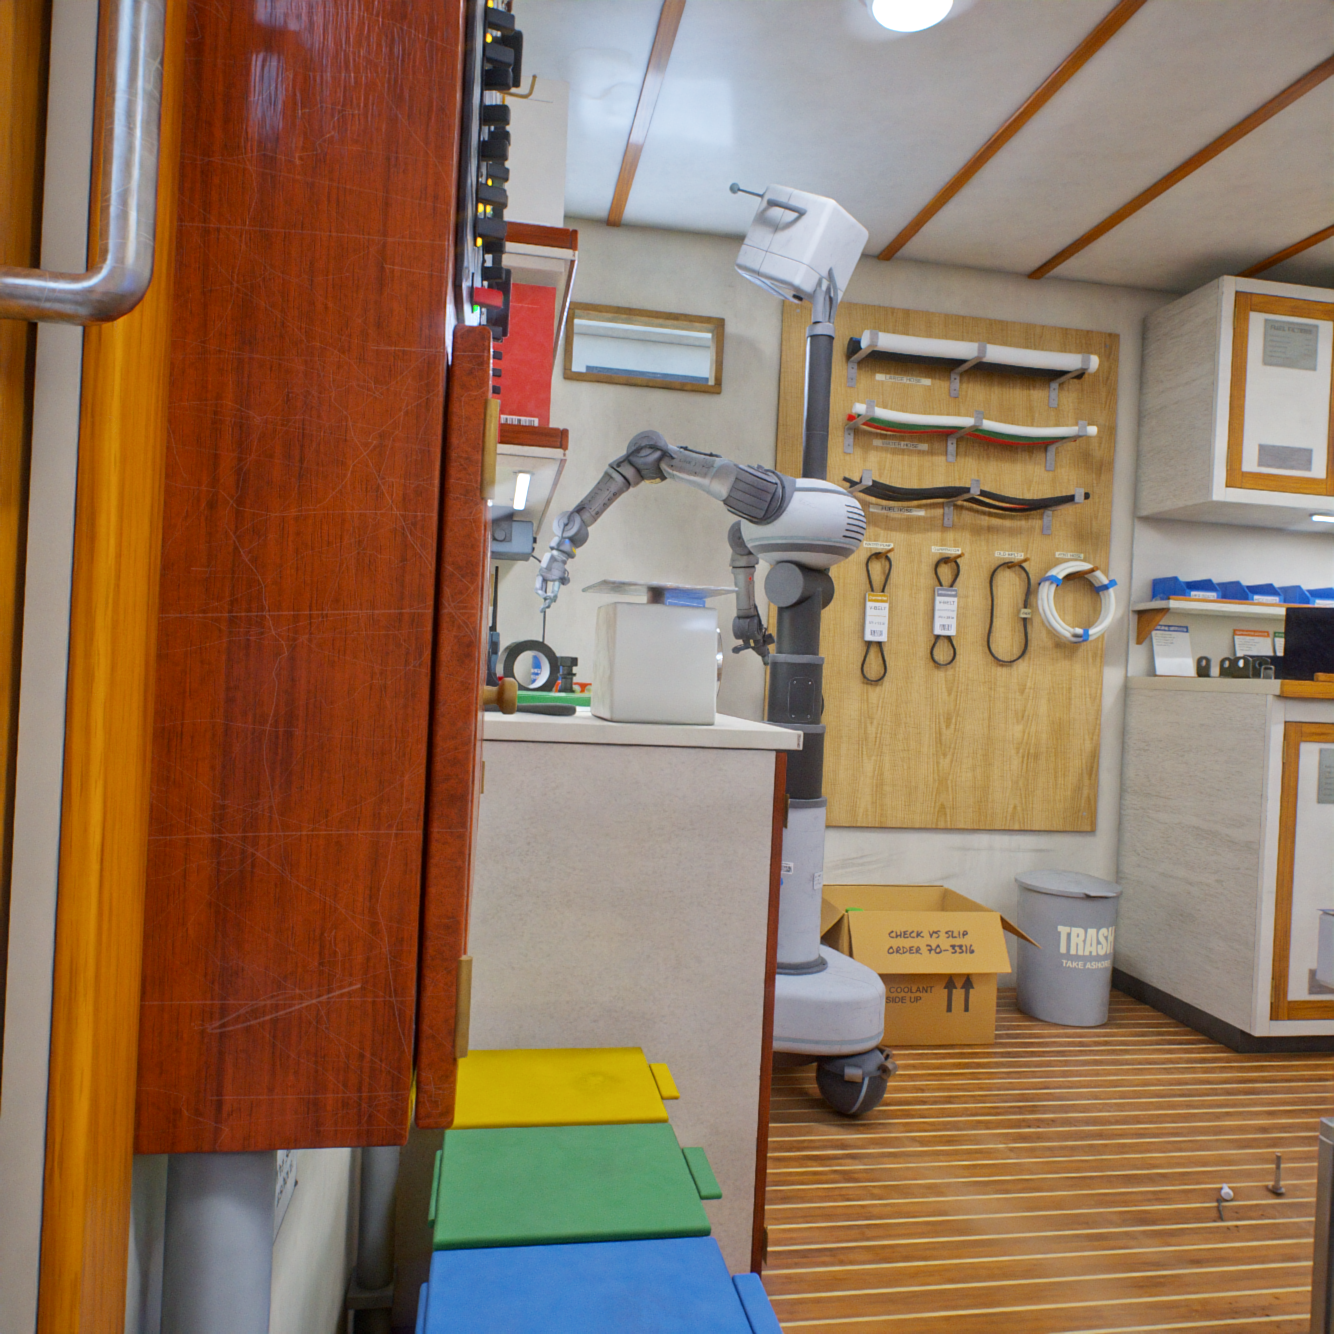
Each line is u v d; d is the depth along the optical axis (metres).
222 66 0.378
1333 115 1.968
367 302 0.388
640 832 1.310
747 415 2.665
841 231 1.991
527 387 1.610
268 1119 0.385
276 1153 0.418
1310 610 2.416
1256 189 2.268
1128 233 2.517
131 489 0.322
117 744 0.321
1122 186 2.284
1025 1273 1.444
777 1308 1.337
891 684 2.727
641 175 2.340
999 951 2.312
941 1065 2.213
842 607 2.701
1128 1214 1.620
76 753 0.307
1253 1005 2.337
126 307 0.276
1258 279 2.755
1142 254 2.633
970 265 2.754
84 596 0.307
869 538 2.712
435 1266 0.772
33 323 0.310
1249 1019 2.348
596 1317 0.721
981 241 2.602
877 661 2.720
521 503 1.965
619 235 2.601
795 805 1.972
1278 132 2.036
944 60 1.853
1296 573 2.949
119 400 0.310
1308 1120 2.016
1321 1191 0.896
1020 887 2.622
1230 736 2.450
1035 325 2.790
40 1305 0.308
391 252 0.389
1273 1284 1.446
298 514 0.384
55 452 0.305
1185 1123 1.974
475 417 0.399
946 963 2.275
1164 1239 1.551
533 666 2.490
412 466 0.391
